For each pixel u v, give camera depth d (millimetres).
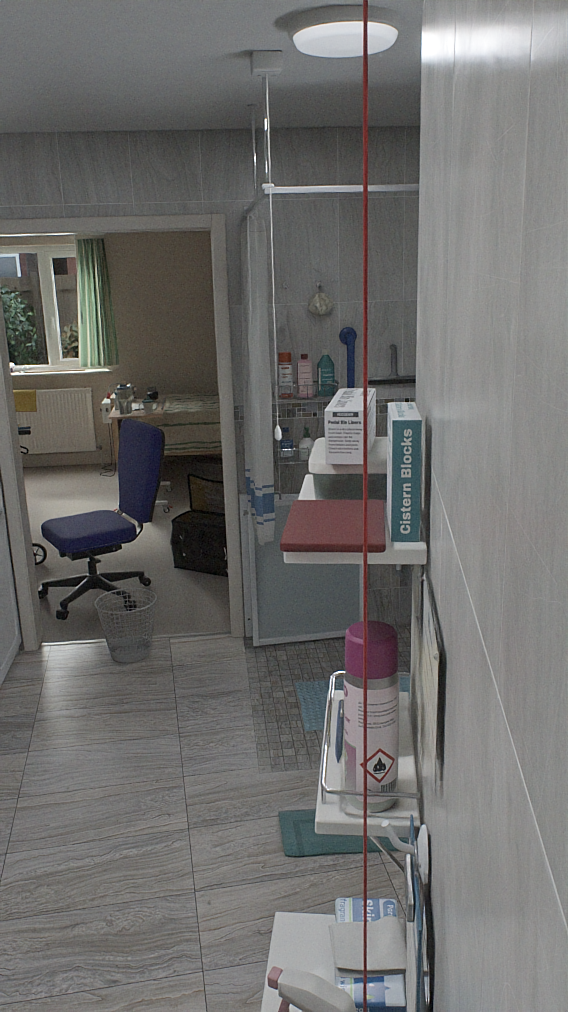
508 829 336
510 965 330
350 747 874
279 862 2624
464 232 501
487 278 401
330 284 3769
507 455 341
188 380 7894
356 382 3910
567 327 237
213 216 3624
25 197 3543
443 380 640
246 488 3829
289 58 2347
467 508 481
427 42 834
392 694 850
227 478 3969
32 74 2445
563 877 241
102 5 1821
